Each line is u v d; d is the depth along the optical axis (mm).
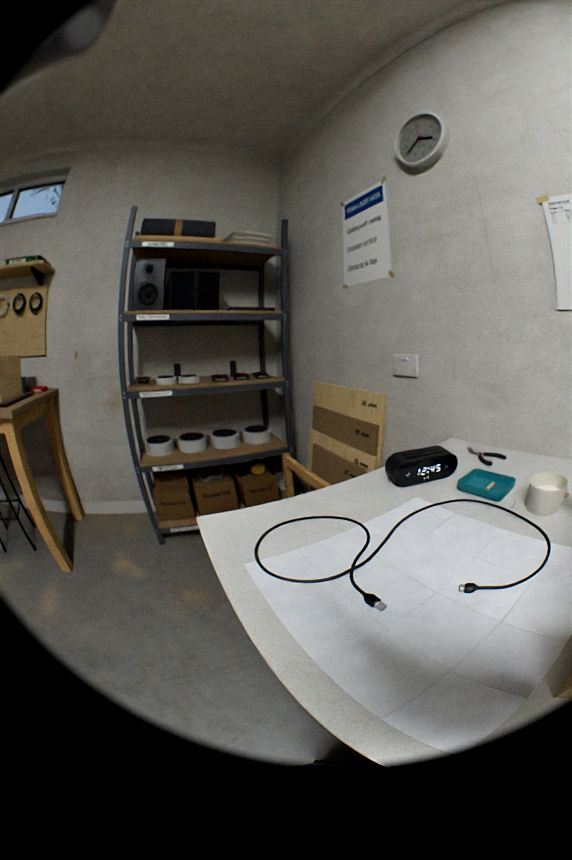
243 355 1805
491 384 725
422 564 298
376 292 1113
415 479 551
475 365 769
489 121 610
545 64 349
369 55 881
